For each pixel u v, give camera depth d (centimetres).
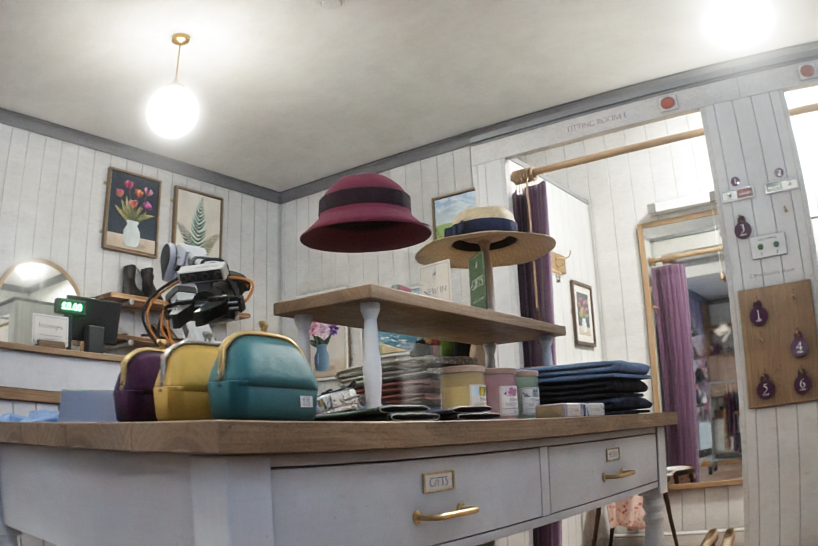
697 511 381.2
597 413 142.4
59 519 90.3
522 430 109.2
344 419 93.1
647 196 428.7
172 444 67.7
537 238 183.4
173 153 507.7
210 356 81.4
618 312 429.3
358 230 159.5
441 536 93.8
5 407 207.9
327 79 418.3
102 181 469.6
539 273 332.9
